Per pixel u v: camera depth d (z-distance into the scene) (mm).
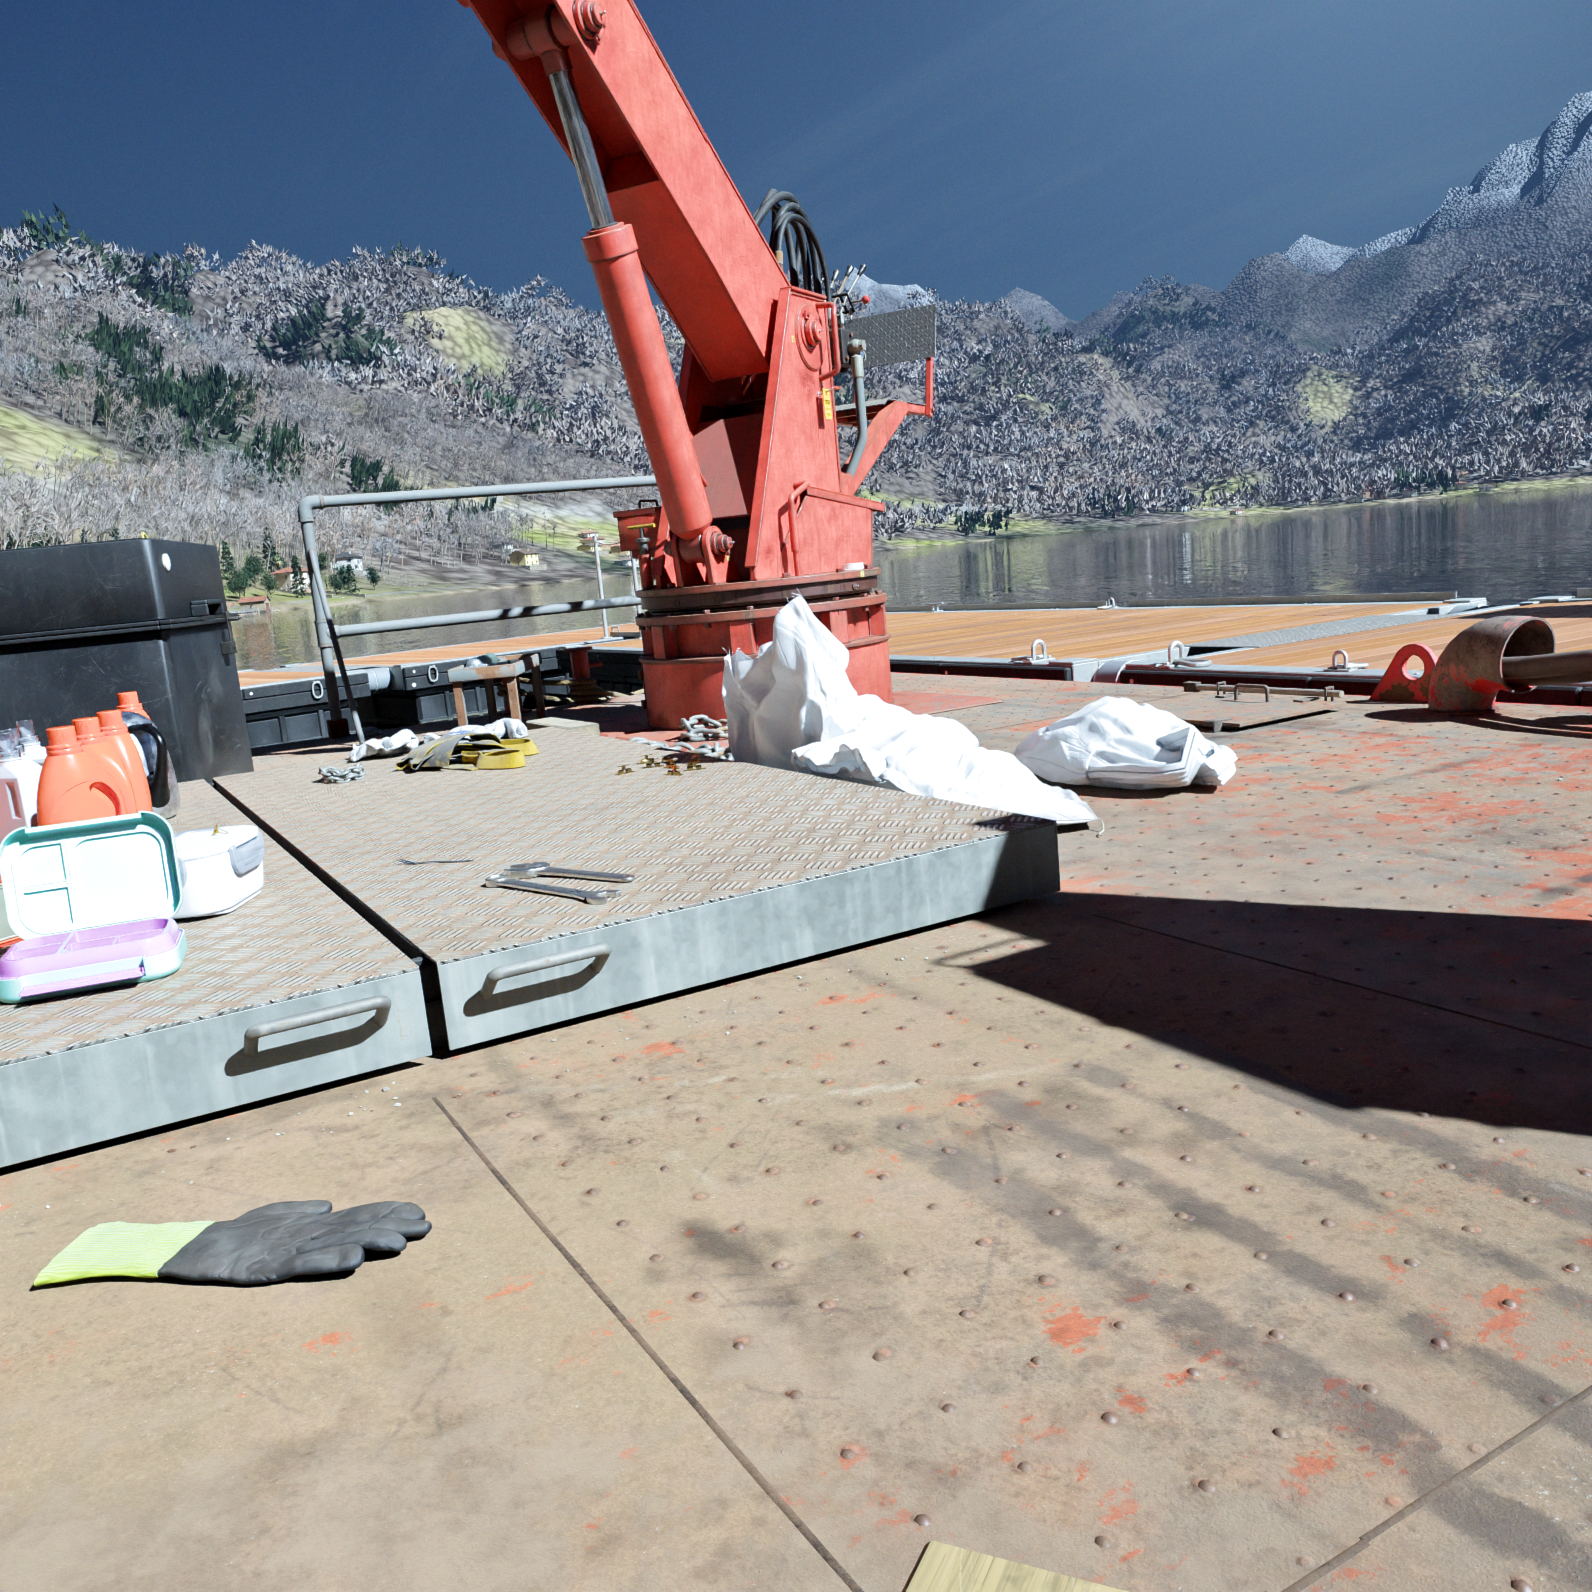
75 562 3647
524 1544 815
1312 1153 1215
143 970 1665
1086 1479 825
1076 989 1711
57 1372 1050
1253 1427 858
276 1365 1032
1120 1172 1214
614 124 4167
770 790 2637
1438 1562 733
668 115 4135
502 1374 993
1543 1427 831
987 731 4085
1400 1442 830
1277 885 2102
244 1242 1204
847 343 5142
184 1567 821
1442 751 3074
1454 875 2061
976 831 2089
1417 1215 1092
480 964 1669
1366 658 5078
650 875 1999
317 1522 851
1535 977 1599
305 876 2231
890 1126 1357
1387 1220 1089
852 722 2957
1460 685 3521
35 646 3664
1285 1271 1031
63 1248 1259
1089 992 1695
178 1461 925
